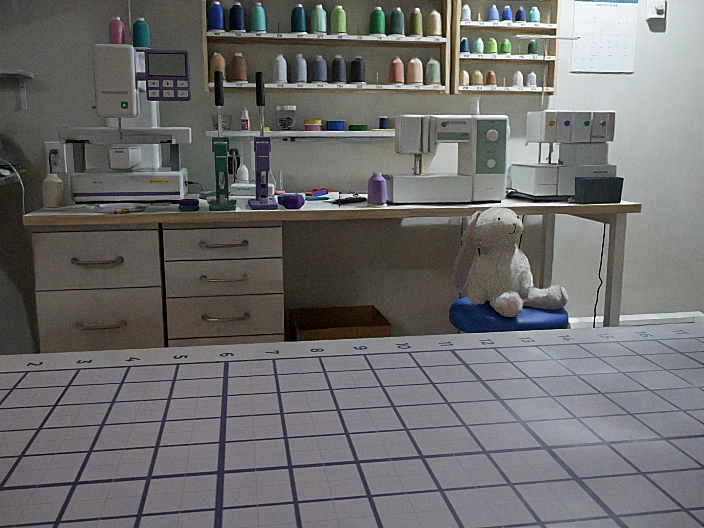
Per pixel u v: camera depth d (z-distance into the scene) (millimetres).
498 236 1919
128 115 2063
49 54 2493
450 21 2733
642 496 239
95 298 2081
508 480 250
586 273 3032
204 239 2109
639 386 342
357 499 237
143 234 2074
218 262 2129
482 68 2789
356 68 2631
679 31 2914
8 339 2640
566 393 333
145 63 2072
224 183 2104
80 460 264
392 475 253
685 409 314
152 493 240
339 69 2619
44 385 343
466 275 2009
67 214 1986
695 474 254
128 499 236
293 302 2816
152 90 2083
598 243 3017
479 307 1945
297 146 2710
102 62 2022
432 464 261
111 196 2225
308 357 386
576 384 345
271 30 2617
